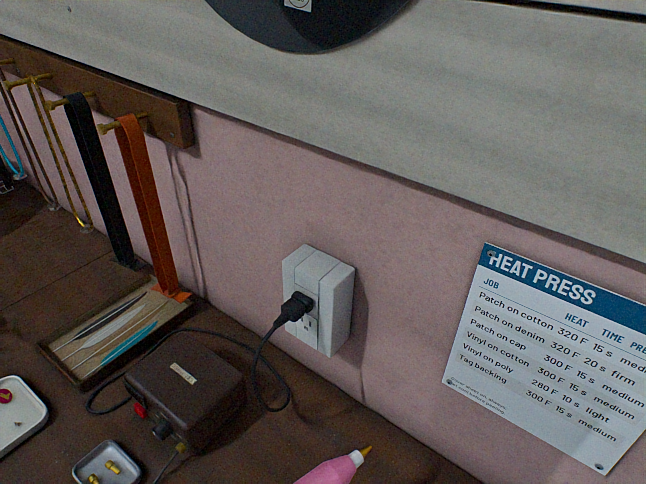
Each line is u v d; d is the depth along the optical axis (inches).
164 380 22.39
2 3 26.41
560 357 15.31
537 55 10.83
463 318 17.14
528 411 17.43
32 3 24.29
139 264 31.10
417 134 13.86
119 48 21.36
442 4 11.58
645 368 13.63
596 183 11.42
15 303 30.32
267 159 20.02
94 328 28.47
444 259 16.67
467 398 19.65
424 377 20.76
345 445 22.99
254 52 16.30
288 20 14.56
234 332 28.79
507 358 16.77
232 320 29.60
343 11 13.21
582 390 15.42
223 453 22.49
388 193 16.76
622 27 9.60
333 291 18.82
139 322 28.95
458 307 17.40
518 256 14.41
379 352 21.93
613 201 11.38
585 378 15.11
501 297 15.59
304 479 16.29
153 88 22.43
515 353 16.42
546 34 10.50
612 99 10.34
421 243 16.97
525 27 10.70
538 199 12.54
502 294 15.50
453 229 15.77
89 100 25.70
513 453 19.57
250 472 21.78
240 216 23.55
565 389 15.84
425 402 21.64
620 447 15.61
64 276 32.62
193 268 30.03
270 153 19.70
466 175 13.53
